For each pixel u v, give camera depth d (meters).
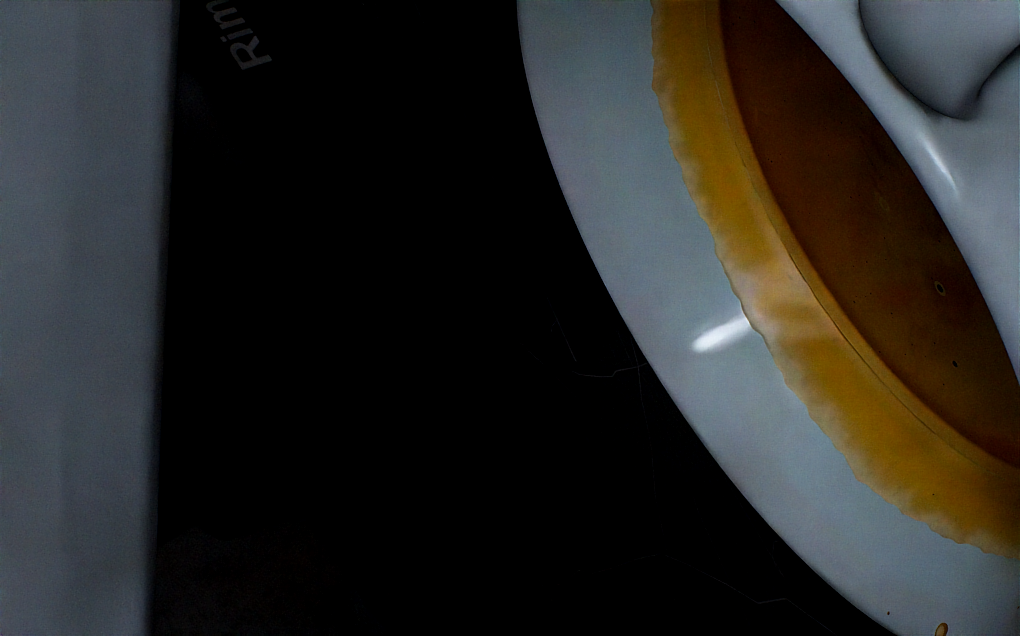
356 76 0.424
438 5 0.371
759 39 0.198
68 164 0.113
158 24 0.115
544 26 0.199
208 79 0.423
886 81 0.155
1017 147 0.156
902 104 0.155
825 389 0.210
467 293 0.433
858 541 0.203
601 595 0.457
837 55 0.156
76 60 0.112
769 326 0.212
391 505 0.566
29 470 0.114
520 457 0.457
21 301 0.112
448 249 0.429
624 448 0.403
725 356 0.212
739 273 0.213
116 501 0.119
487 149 0.386
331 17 0.419
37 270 0.113
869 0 0.150
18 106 0.110
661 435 0.384
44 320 0.113
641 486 0.405
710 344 0.213
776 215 0.212
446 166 0.407
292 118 0.426
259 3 0.452
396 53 0.399
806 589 0.364
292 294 0.426
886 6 0.148
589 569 0.455
